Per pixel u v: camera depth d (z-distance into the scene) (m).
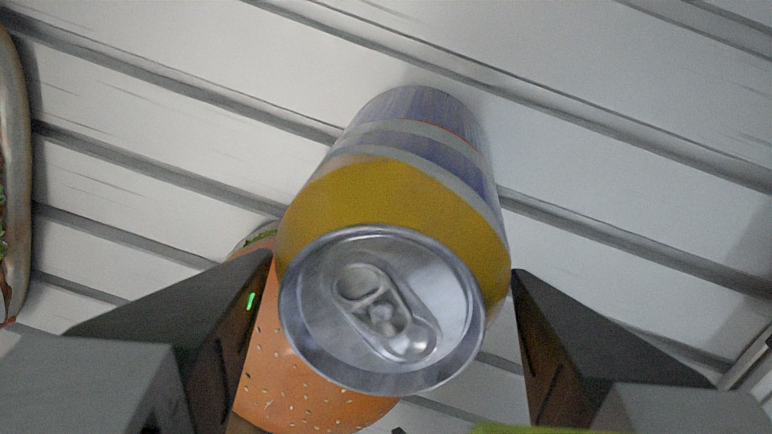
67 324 0.302
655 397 0.073
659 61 0.196
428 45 0.205
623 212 0.228
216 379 0.098
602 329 0.106
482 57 0.203
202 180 0.258
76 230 0.268
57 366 0.068
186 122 0.231
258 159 0.236
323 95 0.218
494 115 0.214
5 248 0.245
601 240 0.237
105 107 0.232
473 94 0.210
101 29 0.215
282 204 0.247
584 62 0.200
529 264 0.246
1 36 0.210
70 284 0.295
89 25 0.215
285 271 0.109
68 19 0.215
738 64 0.194
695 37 0.191
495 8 0.194
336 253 0.110
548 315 0.111
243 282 0.113
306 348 0.121
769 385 0.239
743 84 0.197
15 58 0.217
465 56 0.204
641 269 0.240
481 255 0.112
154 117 0.232
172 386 0.075
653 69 0.198
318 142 0.229
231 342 0.103
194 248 0.265
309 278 0.114
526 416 0.295
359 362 0.124
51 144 0.245
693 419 0.071
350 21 0.214
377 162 0.115
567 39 0.196
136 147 0.240
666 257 0.245
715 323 0.250
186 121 0.231
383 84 0.213
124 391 0.065
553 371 0.100
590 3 0.189
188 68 0.219
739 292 0.240
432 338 0.118
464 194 0.115
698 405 0.073
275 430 0.234
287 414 0.221
